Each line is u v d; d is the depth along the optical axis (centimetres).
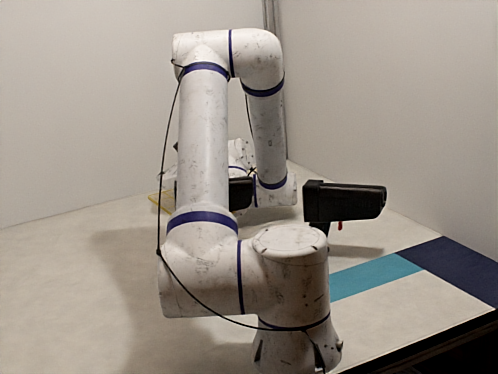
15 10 261.5
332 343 189.5
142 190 299.3
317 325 185.6
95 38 276.5
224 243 186.6
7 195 276.5
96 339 208.8
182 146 202.9
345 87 275.7
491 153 222.7
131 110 289.4
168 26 287.4
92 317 219.2
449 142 236.8
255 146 247.0
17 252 260.0
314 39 285.0
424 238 247.8
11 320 220.3
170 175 272.0
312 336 185.6
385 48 252.3
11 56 264.9
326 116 289.7
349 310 213.0
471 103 225.0
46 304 227.4
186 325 212.2
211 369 193.0
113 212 284.4
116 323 215.5
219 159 200.3
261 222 267.7
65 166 283.5
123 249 256.7
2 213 277.3
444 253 237.8
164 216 278.0
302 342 185.2
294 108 307.1
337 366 190.2
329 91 284.5
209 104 206.7
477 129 225.3
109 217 280.6
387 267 232.9
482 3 212.2
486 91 218.8
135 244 259.4
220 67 214.2
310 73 292.2
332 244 249.1
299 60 296.5
